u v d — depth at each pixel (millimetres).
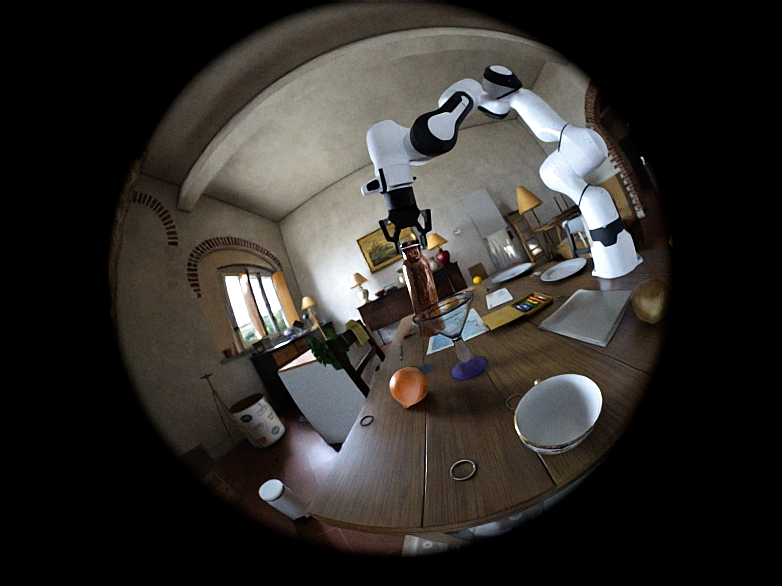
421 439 200
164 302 951
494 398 216
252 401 1399
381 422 280
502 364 289
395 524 59
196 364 1105
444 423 217
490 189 3279
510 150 3152
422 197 3522
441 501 81
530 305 427
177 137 673
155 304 814
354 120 2315
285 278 3624
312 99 1576
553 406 120
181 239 1364
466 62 1362
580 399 92
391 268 3617
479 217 3245
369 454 196
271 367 1866
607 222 211
